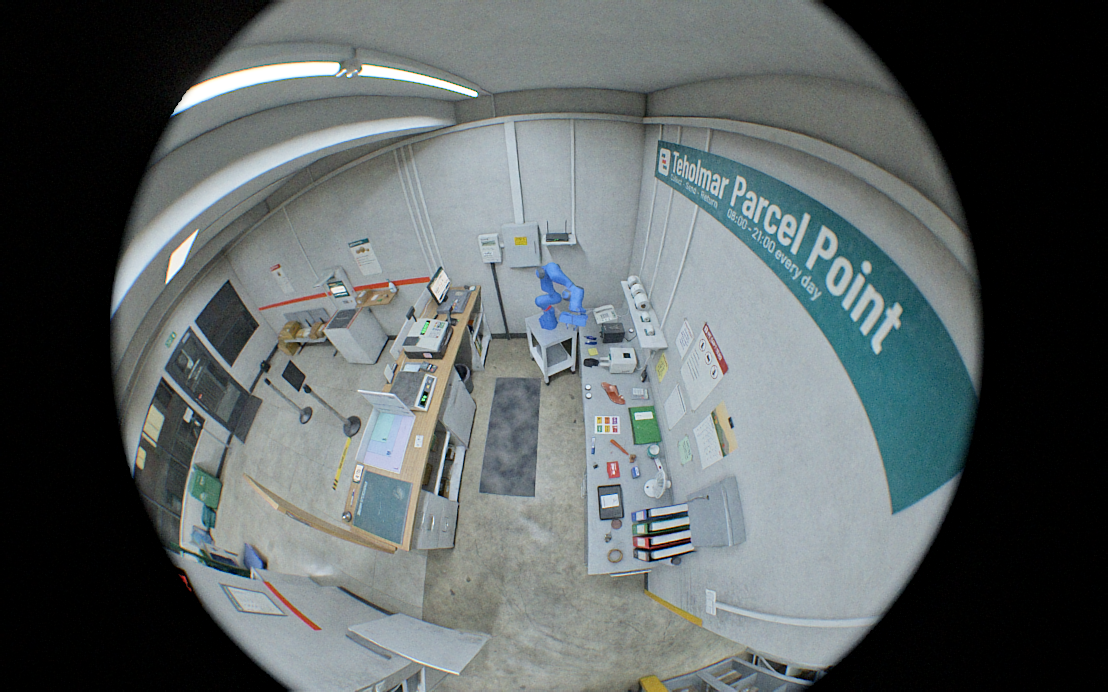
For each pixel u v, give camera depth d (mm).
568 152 1736
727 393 923
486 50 477
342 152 1491
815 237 387
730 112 564
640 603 1240
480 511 1959
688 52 365
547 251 2481
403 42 260
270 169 300
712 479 933
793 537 345
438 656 587
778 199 499
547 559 1637
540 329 2558
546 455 2349
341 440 2381
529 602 1340
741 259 794
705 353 1133
